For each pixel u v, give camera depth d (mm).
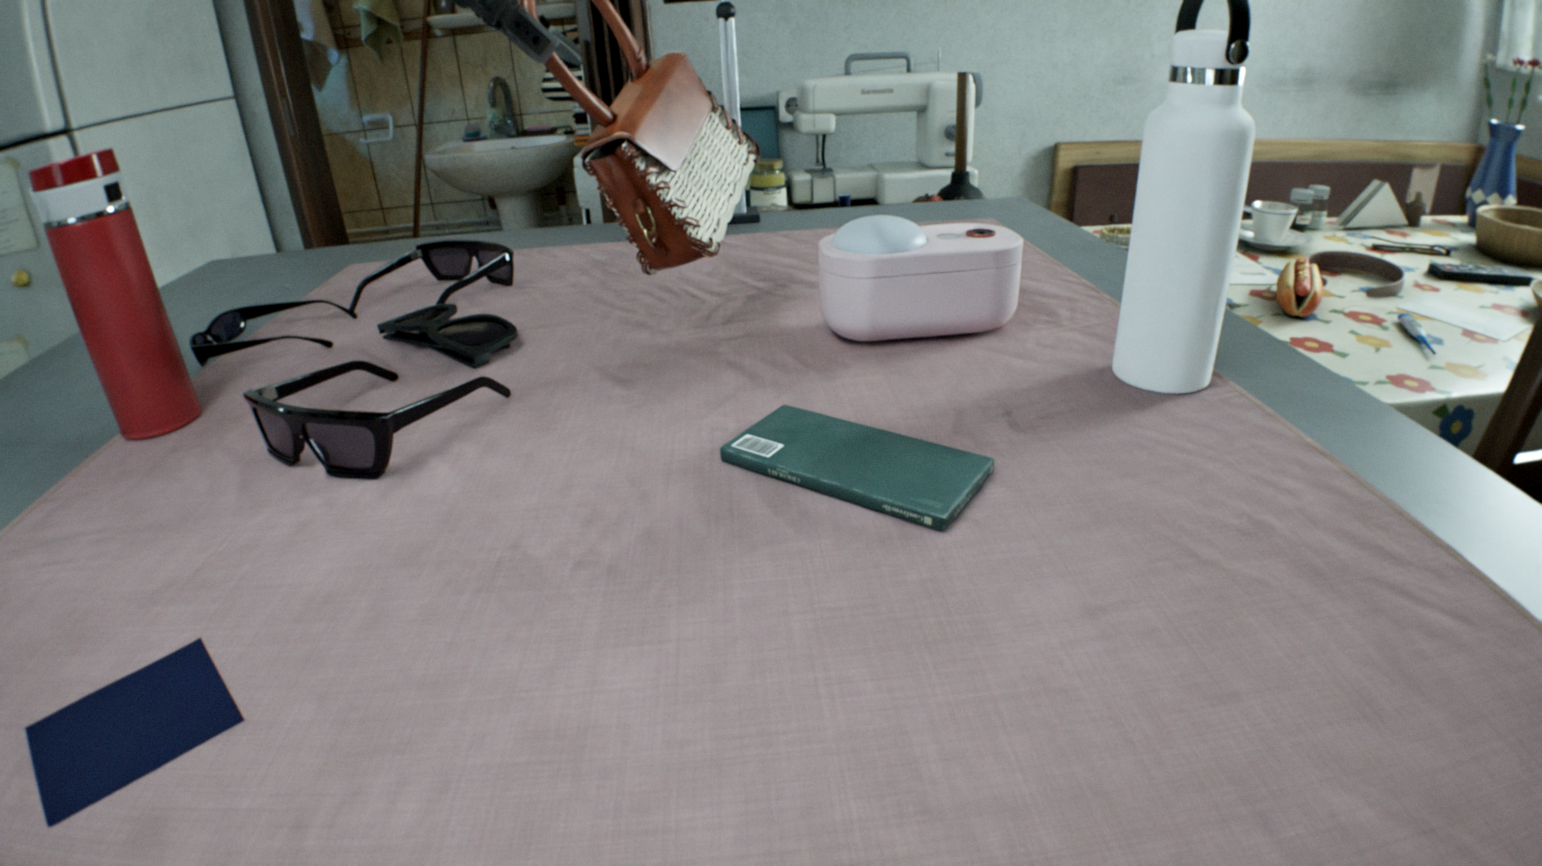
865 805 276
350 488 497
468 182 2532
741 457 491
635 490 479
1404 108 1842
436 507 472
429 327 693
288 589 402
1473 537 388
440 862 260
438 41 2698
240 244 1594
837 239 658
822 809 276
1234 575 377
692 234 624
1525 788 246
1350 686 306
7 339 1180
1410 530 398
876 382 606
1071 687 321
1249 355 623
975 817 269
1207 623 348
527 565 415
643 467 504
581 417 575
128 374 553
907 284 640
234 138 1578
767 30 1663
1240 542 401
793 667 340
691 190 633
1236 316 705
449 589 399
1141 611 359
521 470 508
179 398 588
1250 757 281
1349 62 1781
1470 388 761
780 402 582
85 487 511
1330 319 955
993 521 431
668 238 636
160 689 333
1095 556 399
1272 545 396
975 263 637
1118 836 257
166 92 1345
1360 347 870
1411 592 353
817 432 511
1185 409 540
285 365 707
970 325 665
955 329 667
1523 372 645
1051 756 290
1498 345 861
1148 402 553
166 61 1342
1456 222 1423
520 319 786
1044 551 405
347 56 2685
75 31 1088
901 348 667
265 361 720
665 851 263
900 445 490
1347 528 404
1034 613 363
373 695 333
